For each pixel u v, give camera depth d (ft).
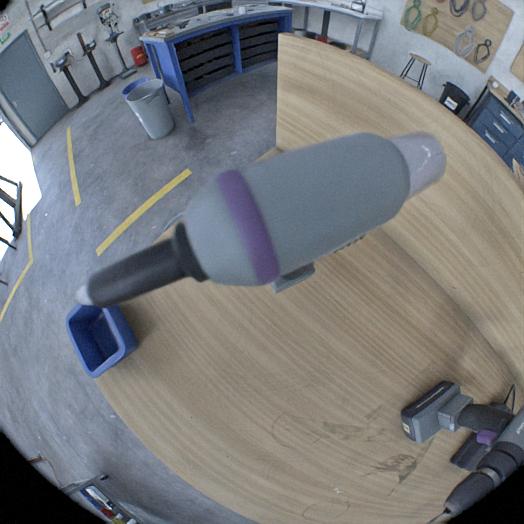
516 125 3.367
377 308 0.964
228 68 5.624
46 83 4.964
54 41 3.570
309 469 0.548
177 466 0.502
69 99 7.075
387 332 0.905
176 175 4.932
